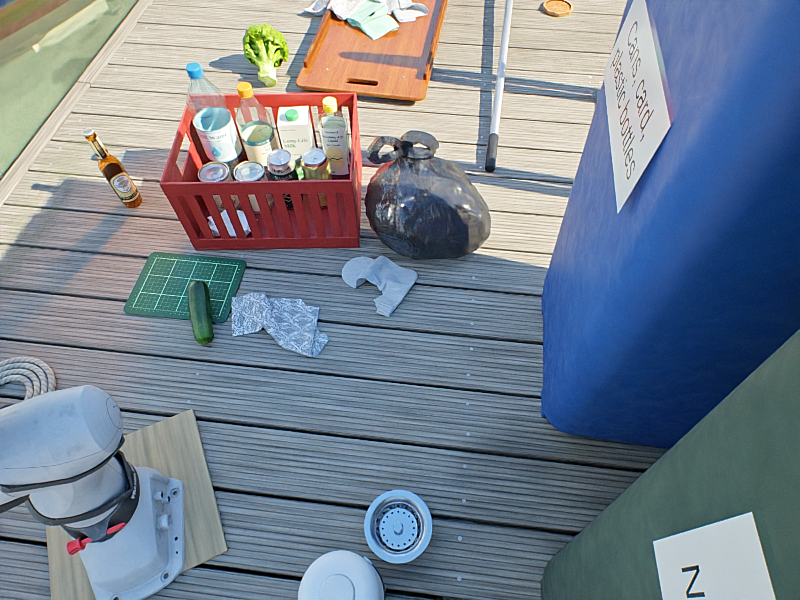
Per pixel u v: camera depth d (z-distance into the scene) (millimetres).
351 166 1079
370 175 1377
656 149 486
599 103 752
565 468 954
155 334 1110
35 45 3191
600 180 697
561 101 1551
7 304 1152
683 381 684
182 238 1257
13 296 1164
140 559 803
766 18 316
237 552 877
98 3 3406
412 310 1144
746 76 340
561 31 1760
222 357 1080
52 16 3065
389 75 1565
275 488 934
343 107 1535
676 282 501
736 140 366
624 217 568
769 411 268
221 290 1169
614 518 500
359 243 1239
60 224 1282
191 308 1092
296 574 859
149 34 1751
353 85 1537
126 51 1695
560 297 907
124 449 965
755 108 343
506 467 955
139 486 825
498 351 1088
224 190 1070
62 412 605
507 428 996
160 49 1702
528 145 1442
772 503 262
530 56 1680
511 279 1190
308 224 1271
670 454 397
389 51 1635
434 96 1564
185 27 1775
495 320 1130
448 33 1753
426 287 1178
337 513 912
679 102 440
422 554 876
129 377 1055
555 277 981
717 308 525
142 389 1041
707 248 450
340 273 1199
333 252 1233
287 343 1079
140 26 1778
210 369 1065
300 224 1166
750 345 578
